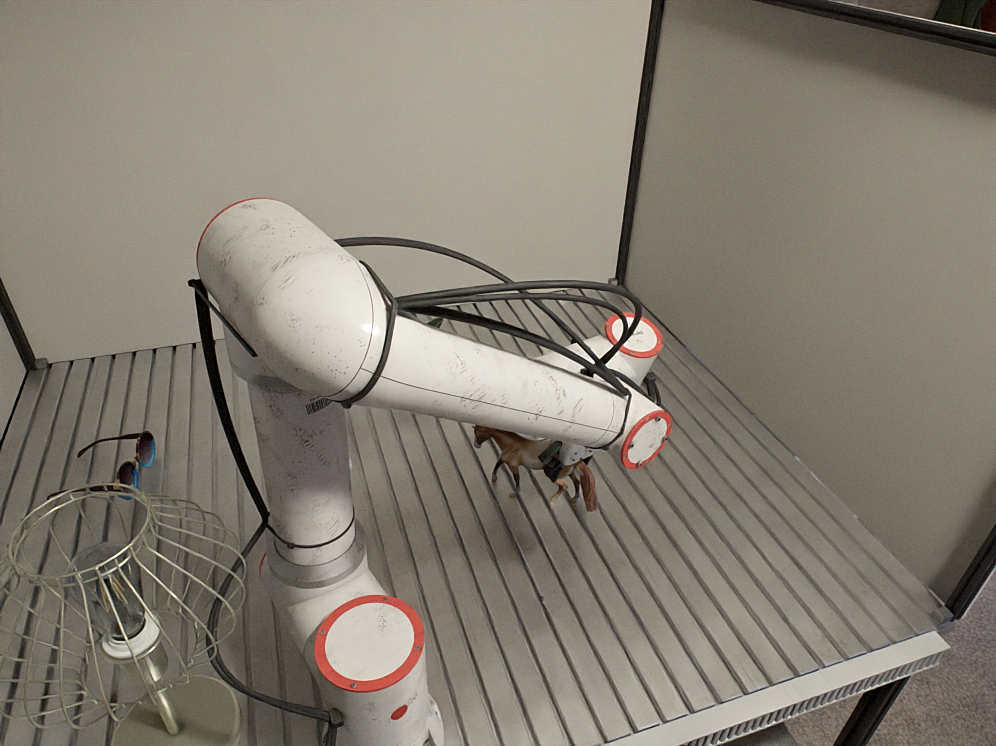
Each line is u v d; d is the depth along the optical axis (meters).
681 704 0.919
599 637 0.998
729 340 1.471
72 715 0.887
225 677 0.741
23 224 1.348
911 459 1.075
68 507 1.175
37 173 1.308
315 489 0.725
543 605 1.051
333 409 0.693
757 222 1.324
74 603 1.021
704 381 1.525
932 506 1.053
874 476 1.152
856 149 1.077
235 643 0.975
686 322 1.619
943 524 1.040
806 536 1.165
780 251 1.277
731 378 1.487
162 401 1.417
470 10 1.394
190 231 1.457
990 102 0.870
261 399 0.662
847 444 1.198
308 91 1.381
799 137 1.185
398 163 1.519
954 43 0.880
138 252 1.447
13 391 1.403
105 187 1.359
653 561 1.113
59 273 1.419
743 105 1.307
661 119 1.577
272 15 1.289
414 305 0.536
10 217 1.334
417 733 0.797
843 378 1.182
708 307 1.524
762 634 1.009
